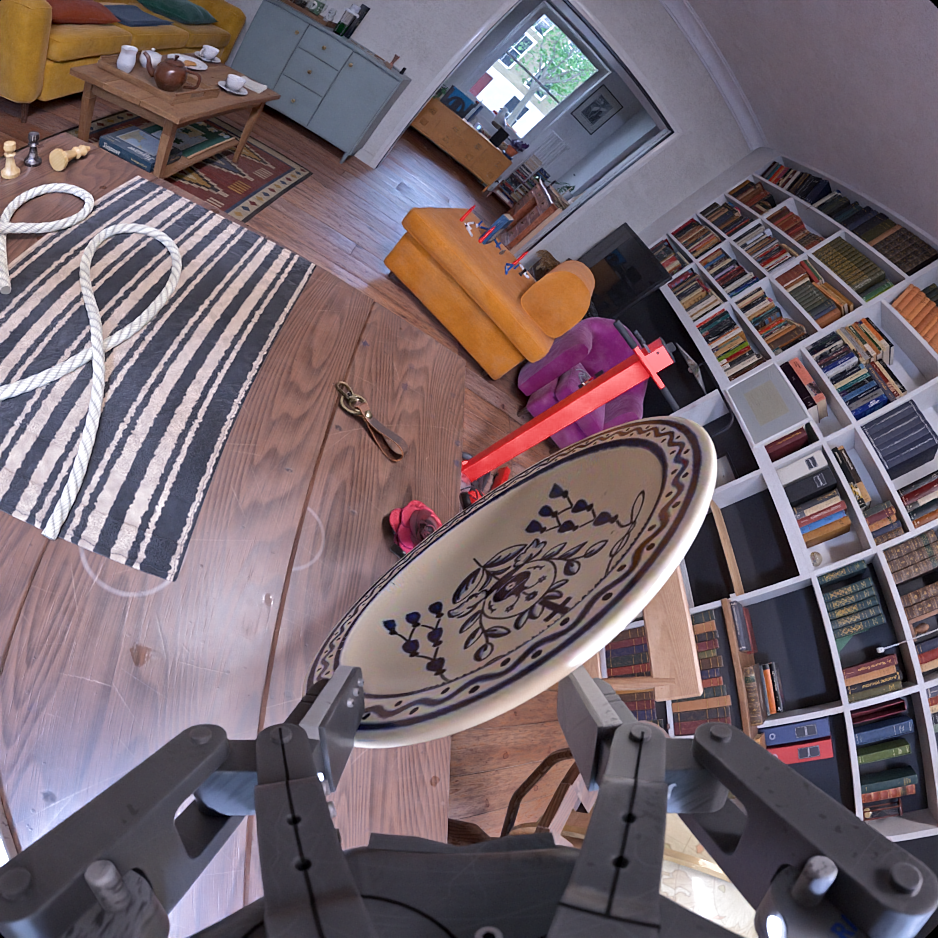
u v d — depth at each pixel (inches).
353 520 14.78
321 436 15.38
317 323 17.84
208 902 5.05
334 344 18.08
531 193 157.08
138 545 8.74
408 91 80.22
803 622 49.43
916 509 34.93
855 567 40.74
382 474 16.81
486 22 62.30
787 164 72.15
